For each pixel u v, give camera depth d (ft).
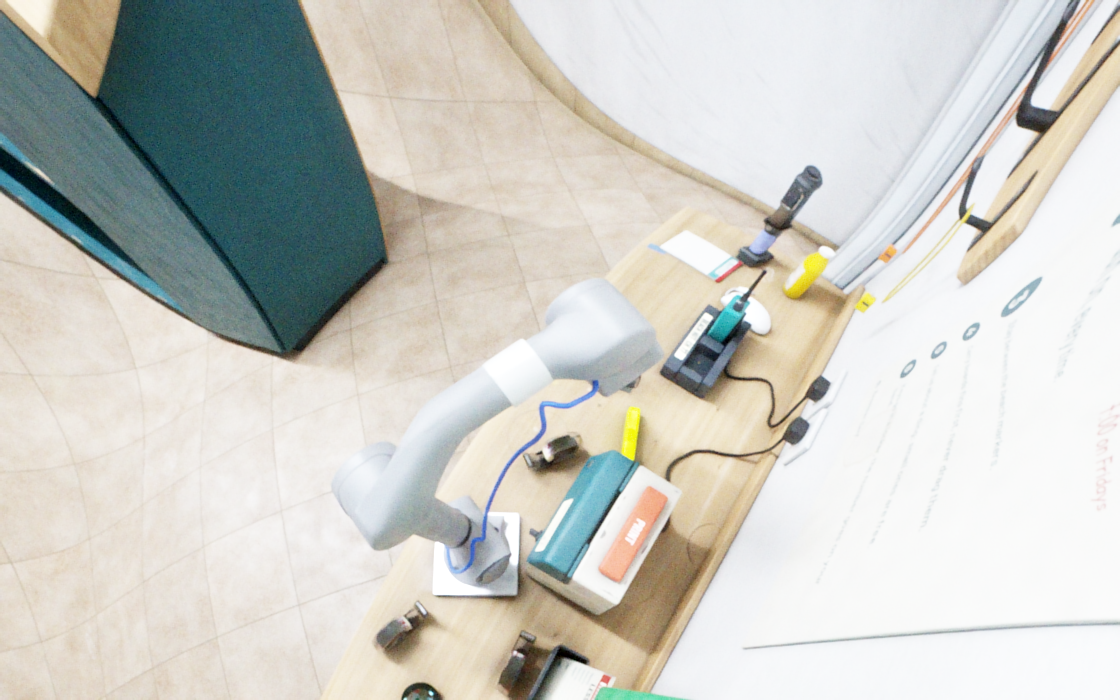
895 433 1.613
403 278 5.436
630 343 1.265
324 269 4.180
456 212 5.441
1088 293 0.825
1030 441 0.875
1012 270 1.180
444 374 5.649
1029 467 0.867
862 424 1.946
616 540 2.492
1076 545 0.679
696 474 3.174
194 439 5.076
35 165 3.459
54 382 4.631
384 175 5.181
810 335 3.274
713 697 2.059
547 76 5.406
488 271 5.631
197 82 2.670
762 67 4.499
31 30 2.350
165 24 2.570
